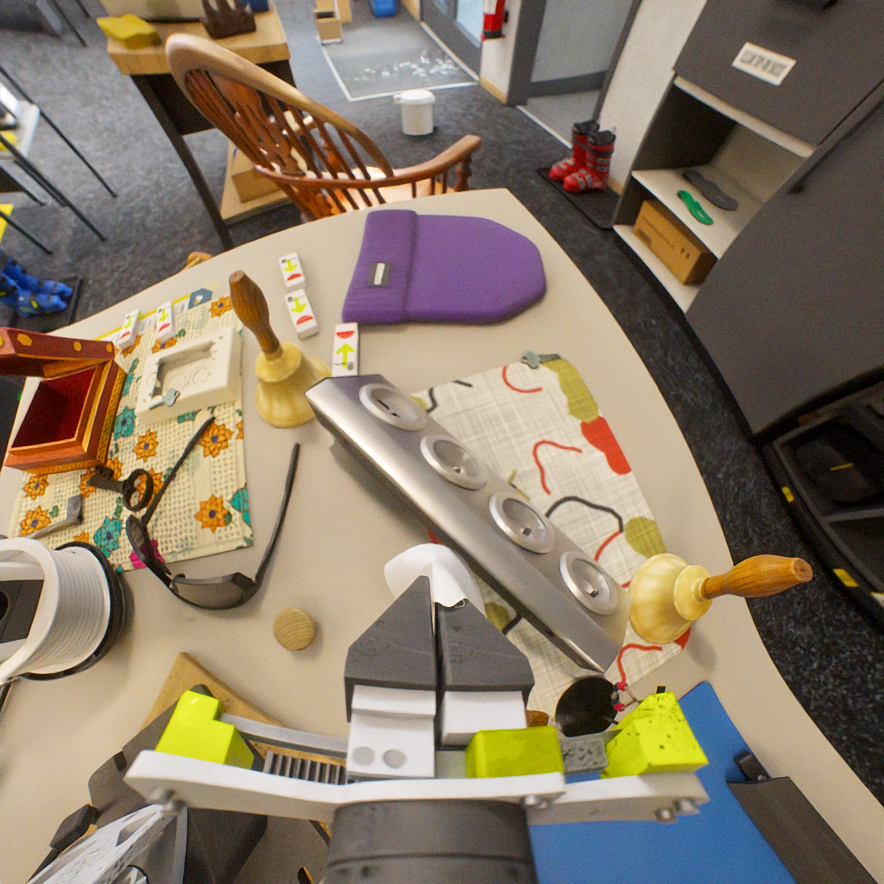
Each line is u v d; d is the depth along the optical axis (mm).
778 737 248
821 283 731
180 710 92
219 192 1870
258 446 366
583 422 364
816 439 920
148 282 1566
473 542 253
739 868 221
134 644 293
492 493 295
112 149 2239
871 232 662
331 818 85
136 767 73
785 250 773
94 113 2456
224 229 1385
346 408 292
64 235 1822
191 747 84
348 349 387
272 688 285
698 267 1190
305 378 352
